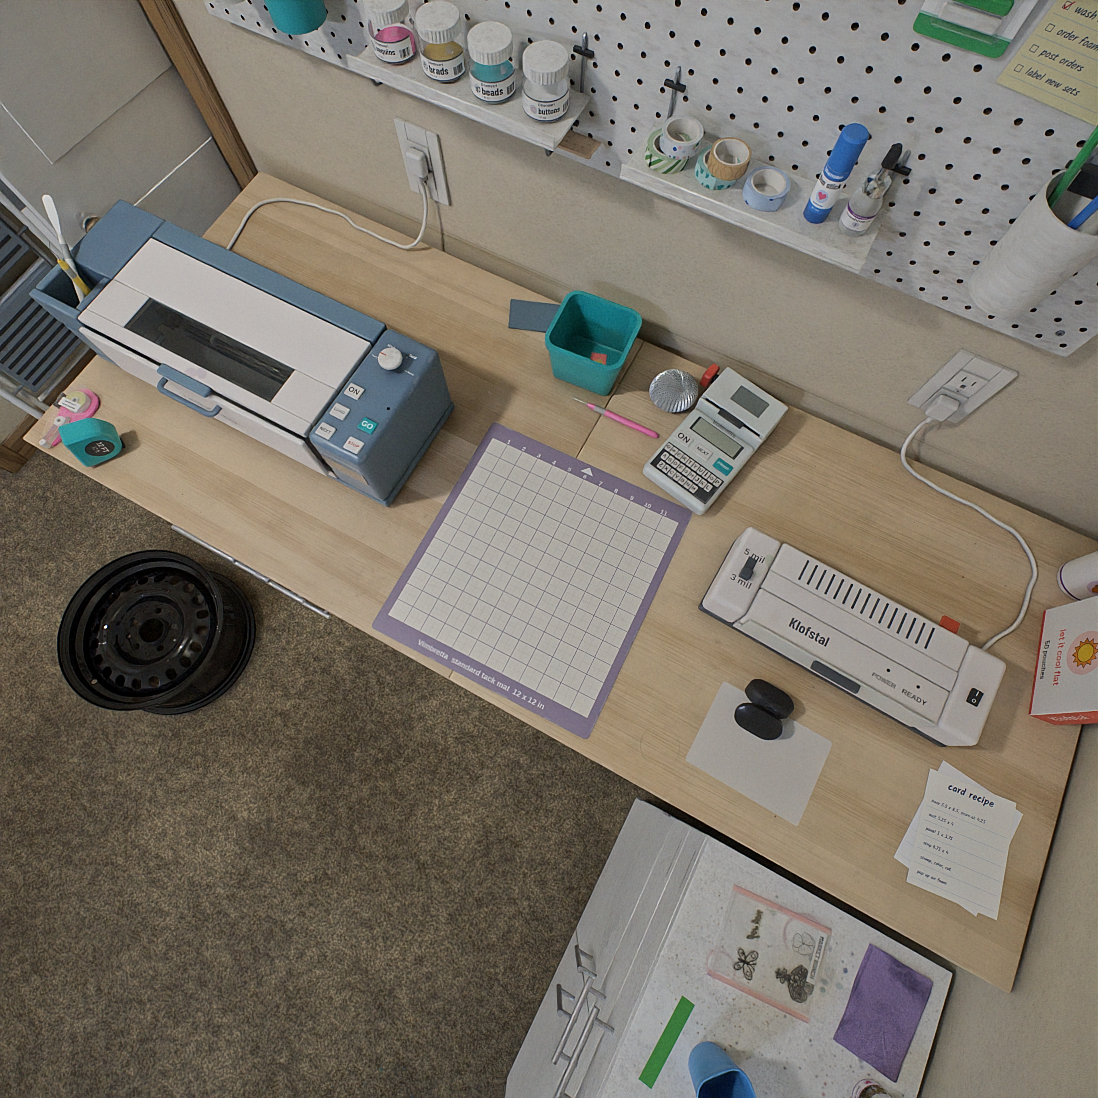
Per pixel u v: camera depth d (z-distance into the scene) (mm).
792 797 773
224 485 908
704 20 548
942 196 577
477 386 957
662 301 908
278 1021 1463
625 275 900
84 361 1938
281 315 819
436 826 1592
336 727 1668
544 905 1536
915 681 740
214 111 1015
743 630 813
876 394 861
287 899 1542
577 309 927
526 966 1496
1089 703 715
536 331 987
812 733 796
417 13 620
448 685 1701
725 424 898
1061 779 779
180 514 894
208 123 1051
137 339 809
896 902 737
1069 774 799
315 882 1553
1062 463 807
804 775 781
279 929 1522
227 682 1694
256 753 1648
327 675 1711
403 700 1689
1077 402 720
